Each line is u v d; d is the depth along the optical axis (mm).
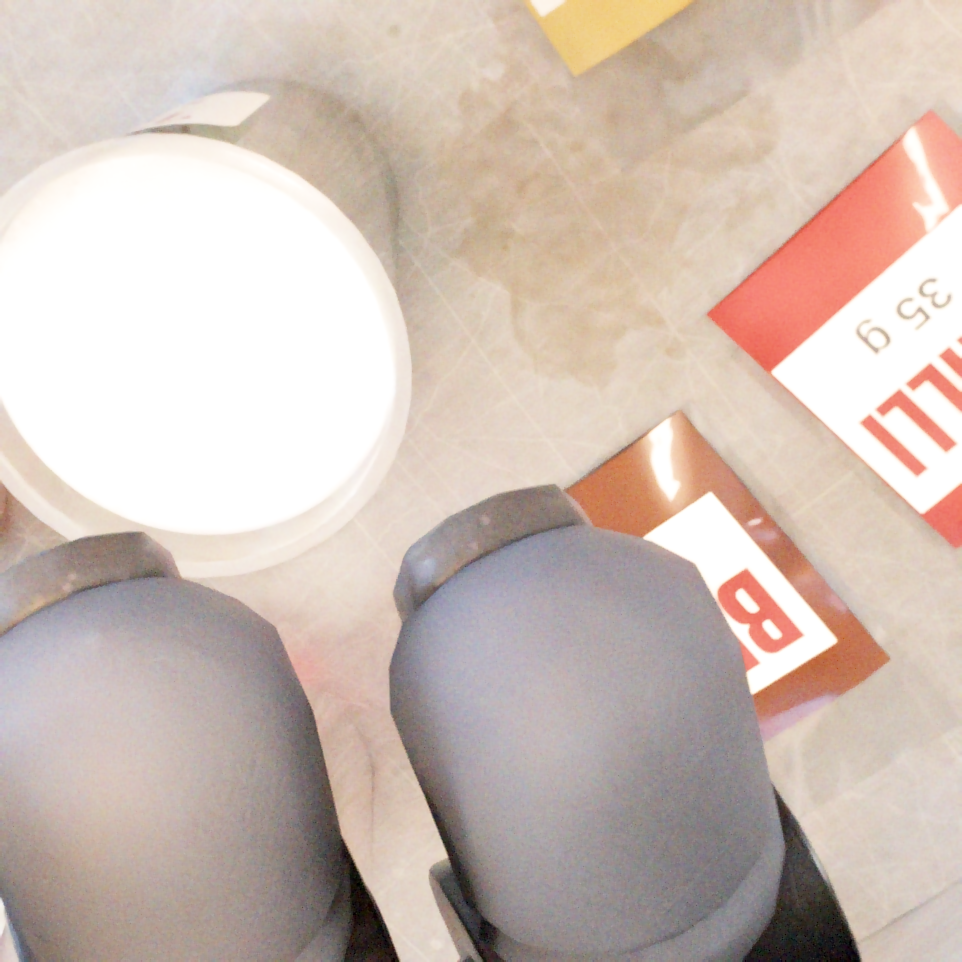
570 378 587
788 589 590
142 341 501
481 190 567
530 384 589
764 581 591
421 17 550
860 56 537
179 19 560
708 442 587
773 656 600
